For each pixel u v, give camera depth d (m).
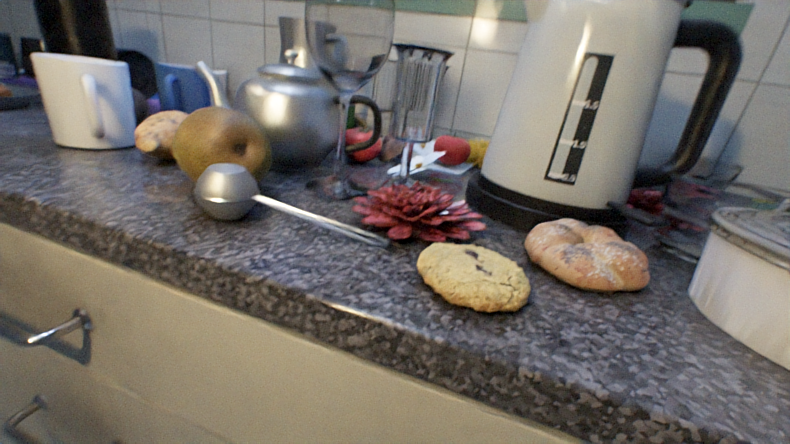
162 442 0.317
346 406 0.212
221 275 0.209
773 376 0.180
